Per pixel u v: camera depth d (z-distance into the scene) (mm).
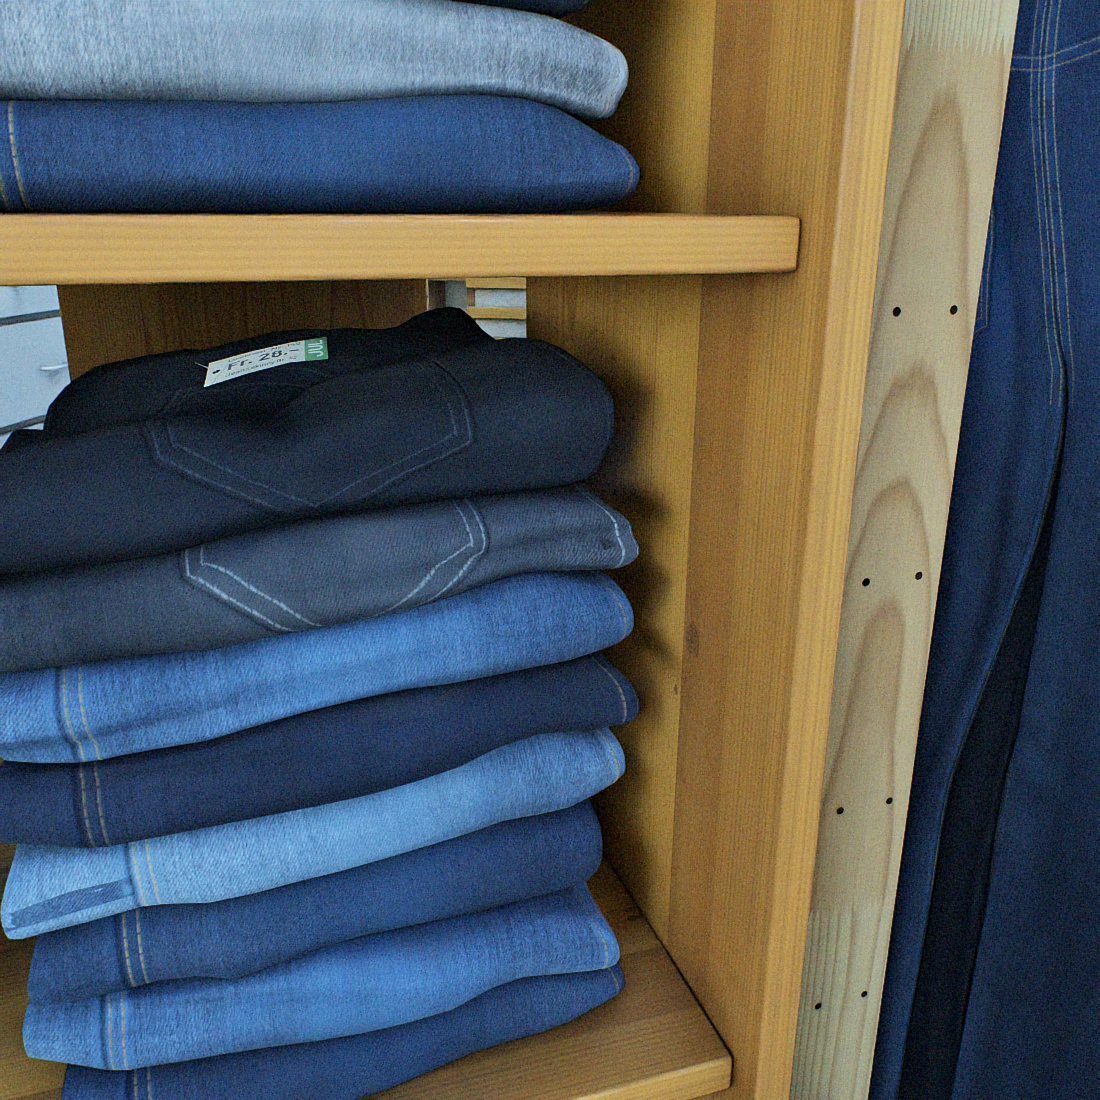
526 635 402
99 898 380
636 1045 474
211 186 313
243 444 369
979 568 654
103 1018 411
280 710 380
